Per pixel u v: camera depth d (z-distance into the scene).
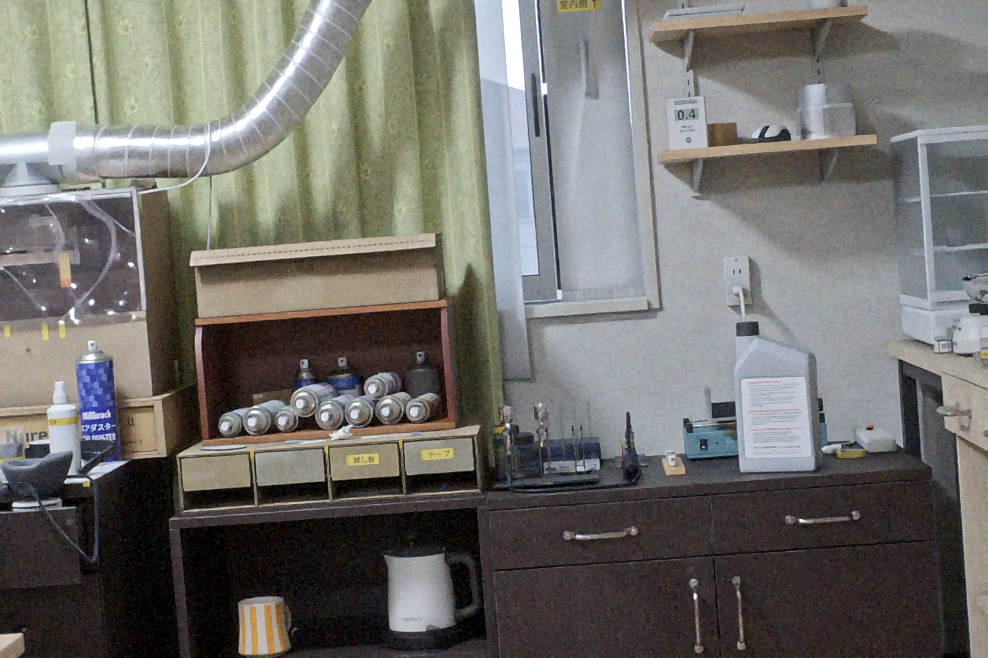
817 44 4.121
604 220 4.303
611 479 3.759
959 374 3.384
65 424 3.488
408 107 4.109
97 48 4.138
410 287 3.838
